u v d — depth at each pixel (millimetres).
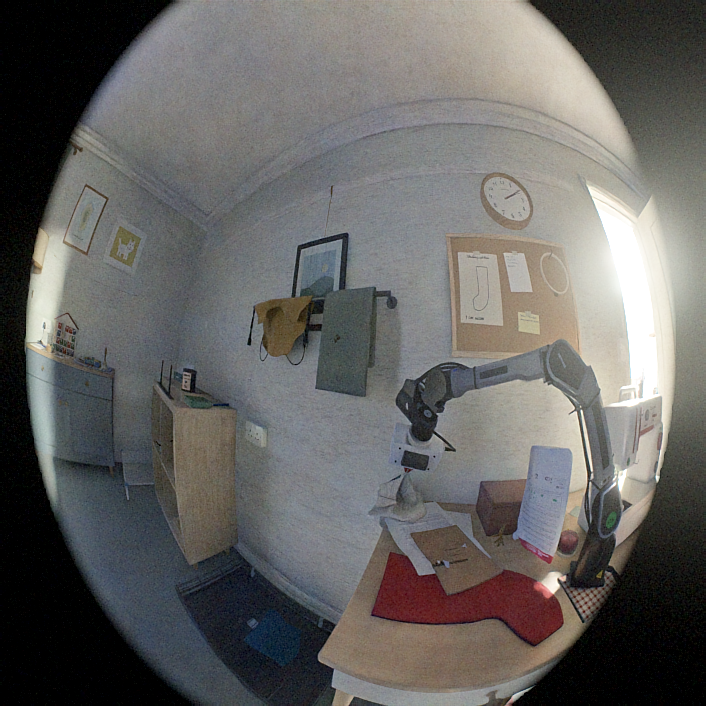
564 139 370
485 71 412
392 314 735
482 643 76
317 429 784
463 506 483
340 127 995
